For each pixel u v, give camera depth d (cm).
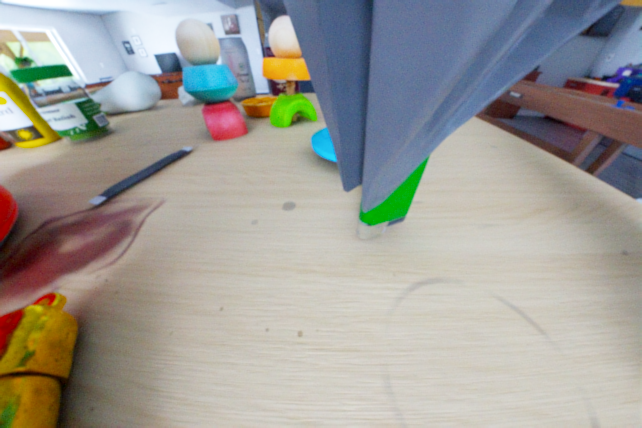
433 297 8.3
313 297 8.5
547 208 12.9
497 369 6.3
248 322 7.7
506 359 6.5
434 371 6.3
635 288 8.1
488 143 22.4
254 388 6.1
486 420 5.3
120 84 36.0
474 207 13.1
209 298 8.4
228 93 22.3
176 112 38.2
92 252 10.4
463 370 6.3
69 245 10.8
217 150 21.5
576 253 9.9
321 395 5.9
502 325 7.3
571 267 9.2
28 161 21.7
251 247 10.7
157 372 6.3
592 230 11.2
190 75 19.7
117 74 516.5
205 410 5.6
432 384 6.1
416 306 8.1
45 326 5.8
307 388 6.1
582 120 118.1
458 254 10.1
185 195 14.7
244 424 5.4
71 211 13.5
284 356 6.8
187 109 39.9
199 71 19.6
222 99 22.7
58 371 5.5
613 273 8.8
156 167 17.7
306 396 5.9
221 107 23.1
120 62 522.0
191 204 13.8
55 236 11.3
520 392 5.7
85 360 6.5
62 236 11.4
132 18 463.5
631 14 258.9
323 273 9.4
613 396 5.4
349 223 12.1
